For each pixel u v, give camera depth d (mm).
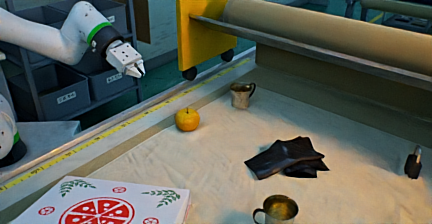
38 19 2538
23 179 998
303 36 1152
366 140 1166
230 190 967
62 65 2756
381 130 1216
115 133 1188
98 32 1212
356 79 1343
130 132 1194
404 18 4571
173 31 3672
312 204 928
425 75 909
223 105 1341
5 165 1325
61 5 2633
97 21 1223
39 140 1466
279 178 1009
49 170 1032
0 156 1137
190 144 1137
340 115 1293
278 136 1179
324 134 1191
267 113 1297
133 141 1148
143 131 1195
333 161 1075
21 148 1372
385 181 999
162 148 1118
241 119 1262
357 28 1068
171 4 3531
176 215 783
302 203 929
